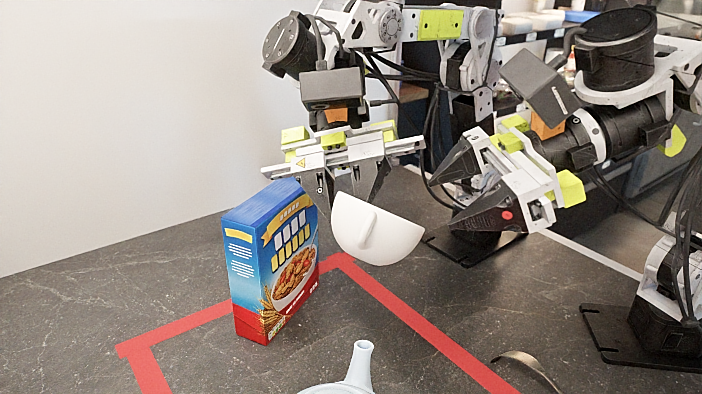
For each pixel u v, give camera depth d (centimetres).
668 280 64.6
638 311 72.4
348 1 61.7
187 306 79.1
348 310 78.6
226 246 65.5
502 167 47.7
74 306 78.7
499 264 90.7
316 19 56.1
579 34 41.4
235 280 67.7
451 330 74.7
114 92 85.0
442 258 92.3
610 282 86.1
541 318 77.4
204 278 85.8
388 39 59.1
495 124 274.4
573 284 85.5
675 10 342.0
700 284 62.4
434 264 90.5
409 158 195.3
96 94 83.3
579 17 225.6
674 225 65.0
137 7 82.0
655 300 68.7
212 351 70.3
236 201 109.4
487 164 52.9
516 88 41.4
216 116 98.5
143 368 67.2
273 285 69.0
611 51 38.9
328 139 54.8
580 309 78.9
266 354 69.9
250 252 63.8
